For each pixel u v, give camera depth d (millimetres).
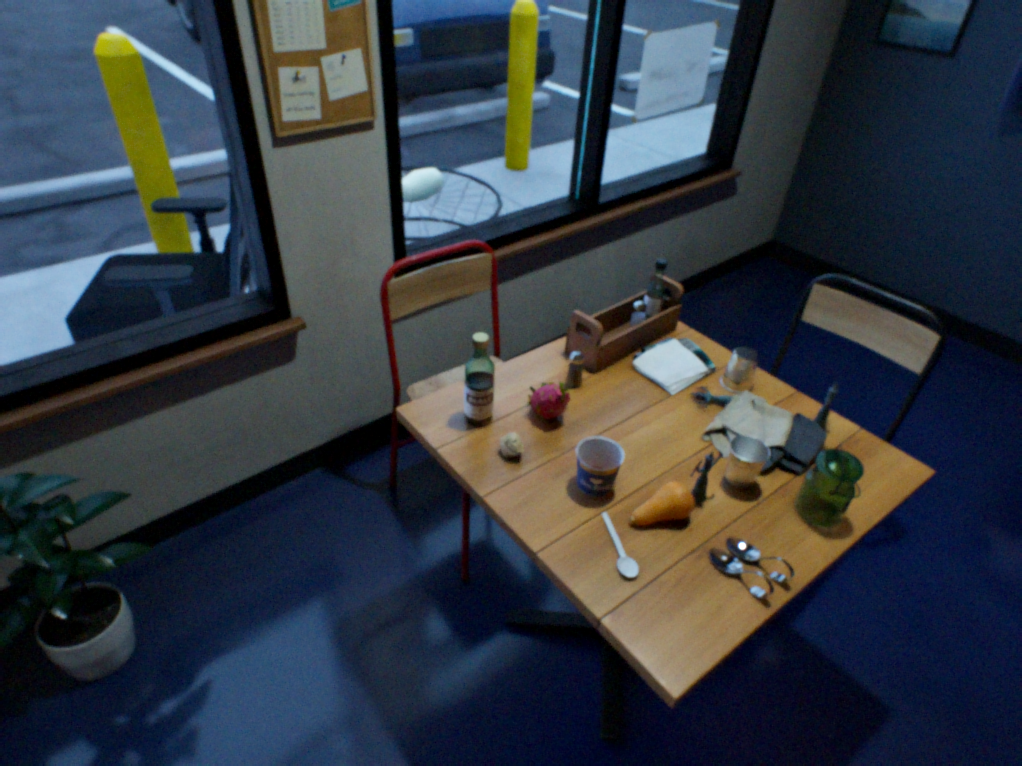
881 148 3145
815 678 1817
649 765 1622
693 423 1473
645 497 1294
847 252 3441
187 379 1846
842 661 1860
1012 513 2327
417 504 2228
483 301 2460
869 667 1850
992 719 1757
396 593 1958
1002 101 2652
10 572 1799
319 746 1621
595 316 1656
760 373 1631
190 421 1918
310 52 1614
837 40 3123
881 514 1289
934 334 1723
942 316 3208
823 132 3317
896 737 1706
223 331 1836
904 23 2896
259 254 1833
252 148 1643
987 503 2358
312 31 1593
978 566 2141
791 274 3627
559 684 1767
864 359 3020
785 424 1414
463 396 1509
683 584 1142
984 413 2754
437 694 1731
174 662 1769
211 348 1817
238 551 2050
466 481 1307
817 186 3435
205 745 1613
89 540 1902
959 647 1914
